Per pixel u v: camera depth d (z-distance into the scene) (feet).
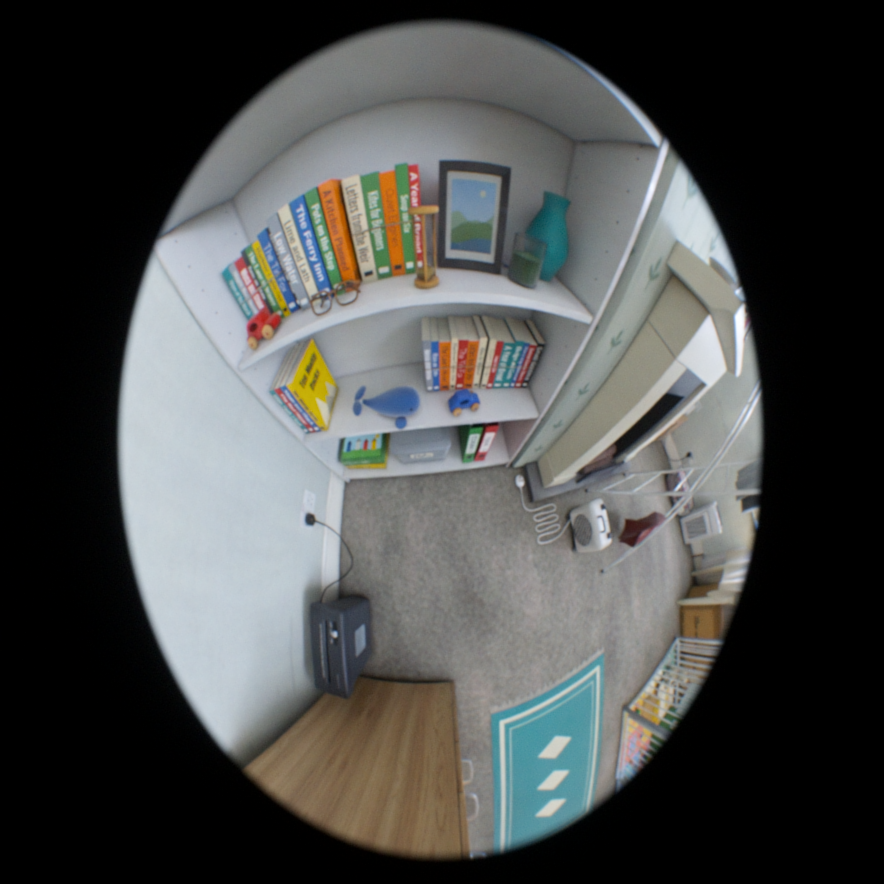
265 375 1.235
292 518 1.713
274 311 0.958
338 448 2.904
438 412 2.043
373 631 2.143
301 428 1.849
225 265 0.482
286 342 0.910
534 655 1.866
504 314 1.887
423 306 1.774
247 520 1.006
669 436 3.042
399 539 2.826
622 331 0.930
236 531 0.846
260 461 1.283
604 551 2.434
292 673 0.914
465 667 1.906
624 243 0.463
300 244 0.653
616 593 1.998
